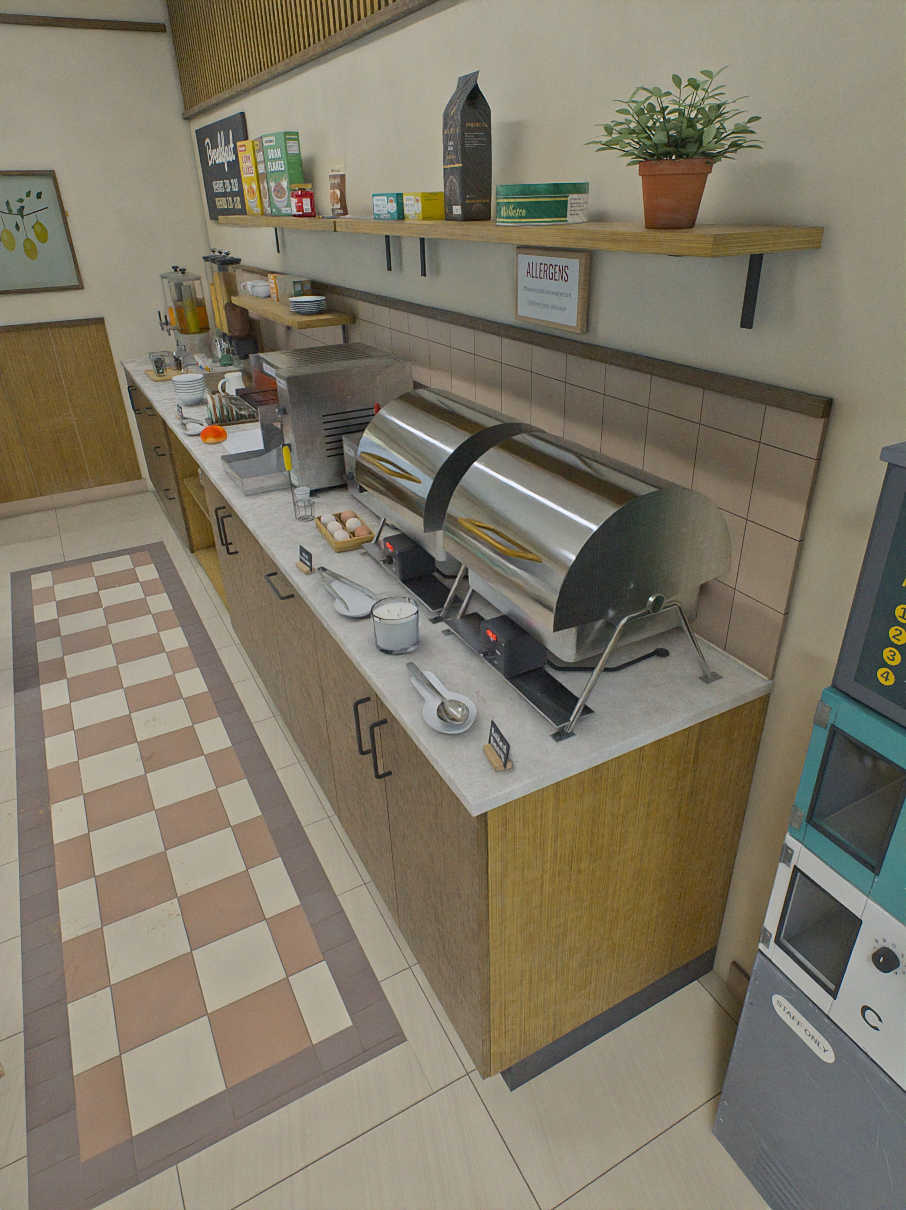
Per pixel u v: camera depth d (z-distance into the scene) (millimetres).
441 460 1590
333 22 2420
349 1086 1694
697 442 1492
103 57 4151
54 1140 1613
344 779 2057
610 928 1585
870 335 1142
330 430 2405
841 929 1257
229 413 3309
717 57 1252
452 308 2247
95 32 4092
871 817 1124
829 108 1110
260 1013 1852
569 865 1414
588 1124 1612
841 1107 1160
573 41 1533
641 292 1543
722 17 1226
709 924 1802
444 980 1667
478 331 2121
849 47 1064
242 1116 1646
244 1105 1664
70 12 4010
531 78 1675
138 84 4272
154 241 4625
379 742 1645
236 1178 1541
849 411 1204
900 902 966
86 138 4261
